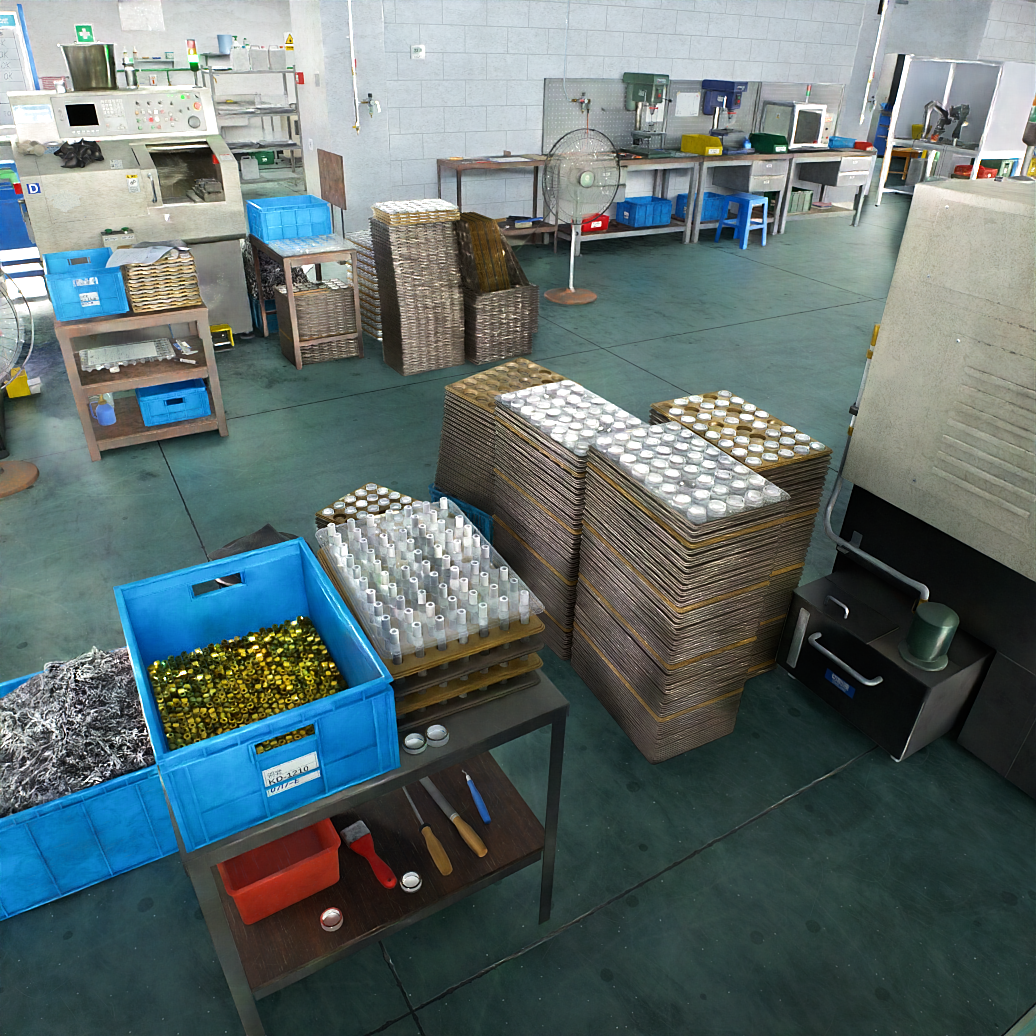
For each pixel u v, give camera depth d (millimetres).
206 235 4499
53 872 1695
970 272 1773
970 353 1823
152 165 4238
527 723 1352
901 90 9252
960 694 2061
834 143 8318
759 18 7559
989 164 9996
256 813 1141
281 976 1347
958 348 1845
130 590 1318
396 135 6348
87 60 4250
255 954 1373
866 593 2252
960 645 2062
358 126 6037
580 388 2469
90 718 1704
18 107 4113
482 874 1525
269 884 1386
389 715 1176
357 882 1502
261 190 9767
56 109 4197
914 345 1947
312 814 1184
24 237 5481
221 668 1388
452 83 6377
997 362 1772
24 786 1622
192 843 1094
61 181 4008
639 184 7762
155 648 1393
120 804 1705
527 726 1356
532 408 2324
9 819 1568
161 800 1758
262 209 4367
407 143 6424
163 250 3335
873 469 2148
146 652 1388
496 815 1644
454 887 1499
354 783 1207
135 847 1782
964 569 2007
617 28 6872
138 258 3298
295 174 9897
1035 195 1746
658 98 6868
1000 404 1783
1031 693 1924
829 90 8389
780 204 8028
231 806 1110
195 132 4575
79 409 3395
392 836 1593
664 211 7495
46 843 1651
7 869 1630
